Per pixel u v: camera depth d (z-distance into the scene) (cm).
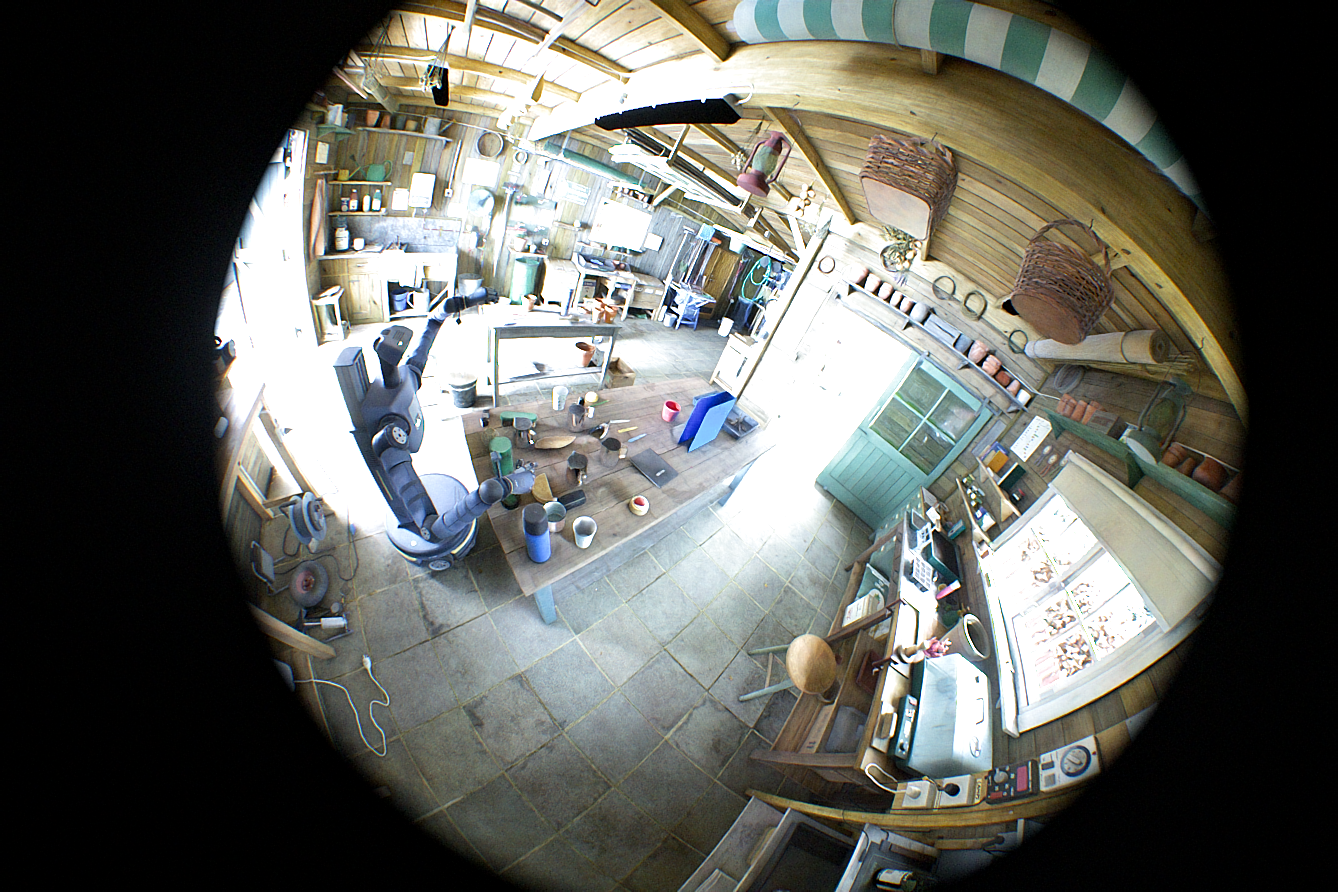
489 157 188.5
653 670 109.2
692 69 75.0
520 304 330.7
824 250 281.4
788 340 328.8
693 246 557.7
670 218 467.1
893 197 52.5
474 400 182.7
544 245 332.7
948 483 245.5
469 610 85.2
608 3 36.9
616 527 96.0
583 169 279.4
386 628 49.6
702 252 588.4
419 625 62.9
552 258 350.6
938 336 215.3
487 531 122.8
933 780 24.4
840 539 263.0
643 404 168.8
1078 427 91.4
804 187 171.7
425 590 76.7
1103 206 20.9
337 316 108.1
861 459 297.8
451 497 104.3
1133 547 33.4
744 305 785.3
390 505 68.1
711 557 188.5
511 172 225.5
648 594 145.9
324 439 73.9
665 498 118.9
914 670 77.3
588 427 130.8
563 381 270.6
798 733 88.6
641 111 93.4
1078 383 119.2
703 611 151.1
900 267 169.3
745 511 243.0
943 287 215.3
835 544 253.7
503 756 41.8
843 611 169.7
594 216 361.1
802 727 91.9
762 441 197.1
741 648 138.2
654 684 102.9
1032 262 38.3
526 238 304.1
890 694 66.9
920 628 96.3
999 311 186.7
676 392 199.5
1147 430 24.1
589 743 65.2
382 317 169.8
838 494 319.5
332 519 57.0
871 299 264.7
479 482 78.3
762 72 60.8
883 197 55.6
